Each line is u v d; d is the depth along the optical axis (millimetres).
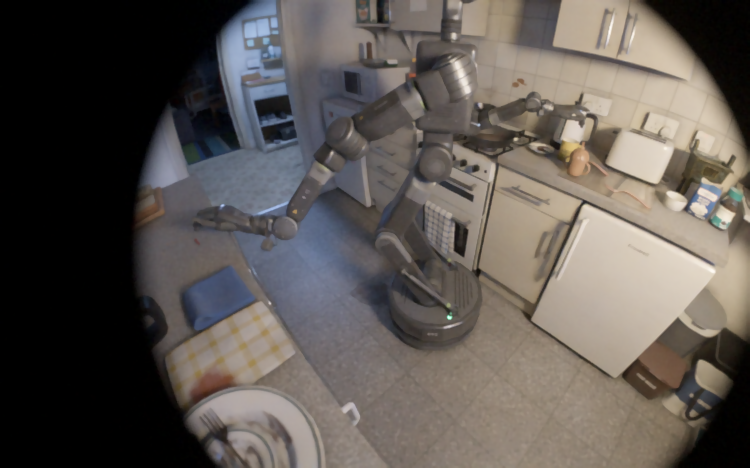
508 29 1506
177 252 643
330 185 2674
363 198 2402
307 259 1941
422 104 666
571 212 1183
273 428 367
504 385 1363
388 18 1815
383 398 1271
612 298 1192
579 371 1439
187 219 753
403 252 1149
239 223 679
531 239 1397
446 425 1200
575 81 1406
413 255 2058
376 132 713
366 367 1381
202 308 496
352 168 2303
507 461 1097
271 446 335
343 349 1445
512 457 1110
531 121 1689
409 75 1989
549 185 1200
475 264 1814
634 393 1346
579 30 1047
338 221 2315
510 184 1338
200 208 800
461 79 623
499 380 1381
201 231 715
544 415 1255
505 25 1506
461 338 1436
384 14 1833
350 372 1353
